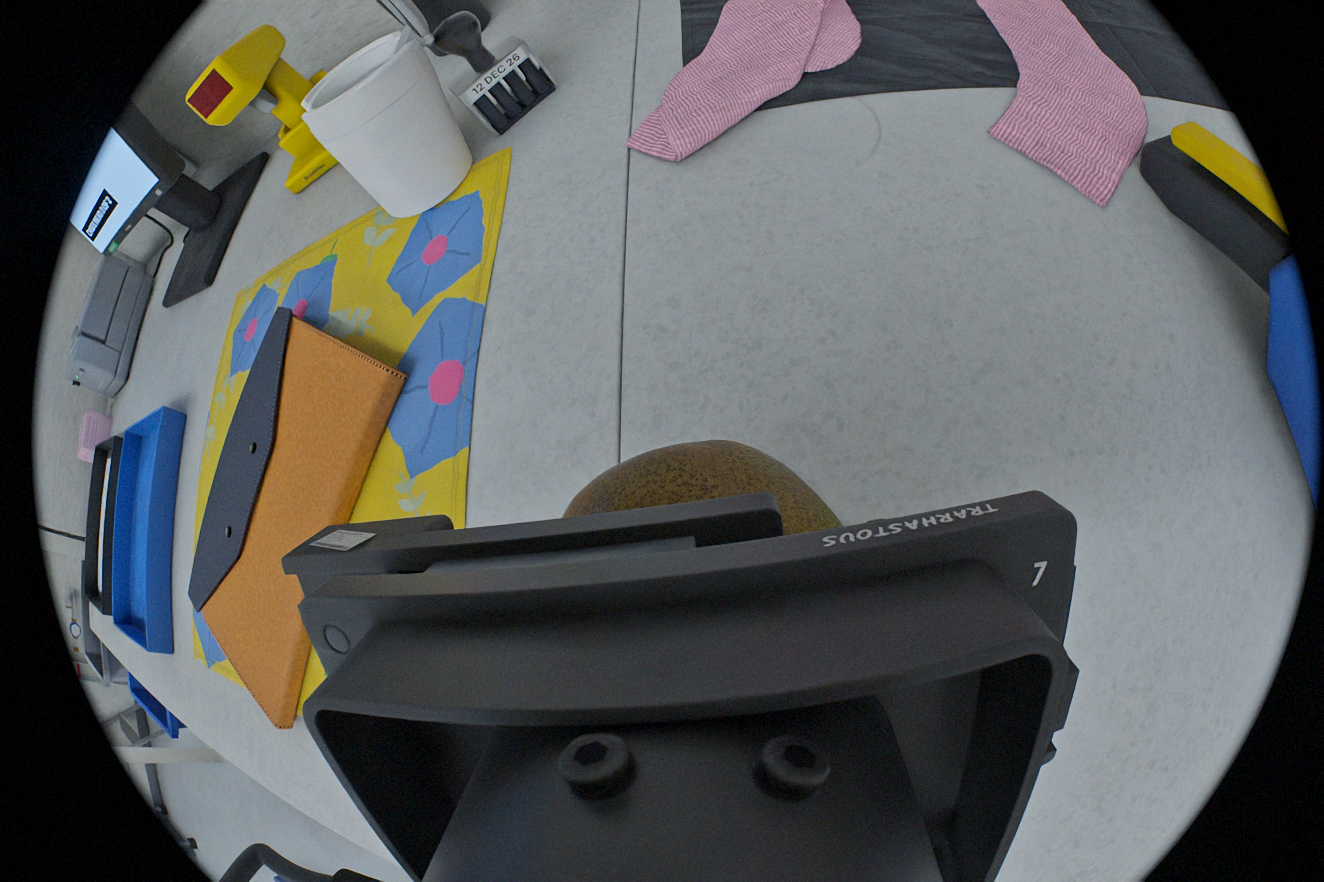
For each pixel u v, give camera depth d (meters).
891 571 0.062
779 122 0.266
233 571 0.308
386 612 0.068
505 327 0.290
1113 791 0.141
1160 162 0.168
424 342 0.309
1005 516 0.061
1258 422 0.149
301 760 0.278
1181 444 0.166
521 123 0.336
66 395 0.565
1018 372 0.200
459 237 0.323
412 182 0.303
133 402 0.557
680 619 0.061
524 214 0.308
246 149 0.565
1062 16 0.218
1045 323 0.199
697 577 0.063
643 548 0.079
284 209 0.451
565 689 0.051
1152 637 0.154
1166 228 0.183
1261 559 0.136
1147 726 0.143
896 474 0.208
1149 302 0.182
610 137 0.302
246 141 0.550
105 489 0.549
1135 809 0.133
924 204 0.229
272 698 0.271
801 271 0.242
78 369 0.505
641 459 0.135
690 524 0.080
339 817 0.257
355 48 0.462
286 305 0.390
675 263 0.264
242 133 0.532
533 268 0.294
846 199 0.243
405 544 0.086
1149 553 0.163
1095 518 0.176
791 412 0.228
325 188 0.423
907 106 0.244
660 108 0.292
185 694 0.353
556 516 0.253
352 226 0.378
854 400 0.221
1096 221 0.198
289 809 1.398
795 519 0.125
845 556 0.062
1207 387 0.164
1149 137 0.191
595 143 0.305
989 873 0.053
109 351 0.556
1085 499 0.179
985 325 0.208
